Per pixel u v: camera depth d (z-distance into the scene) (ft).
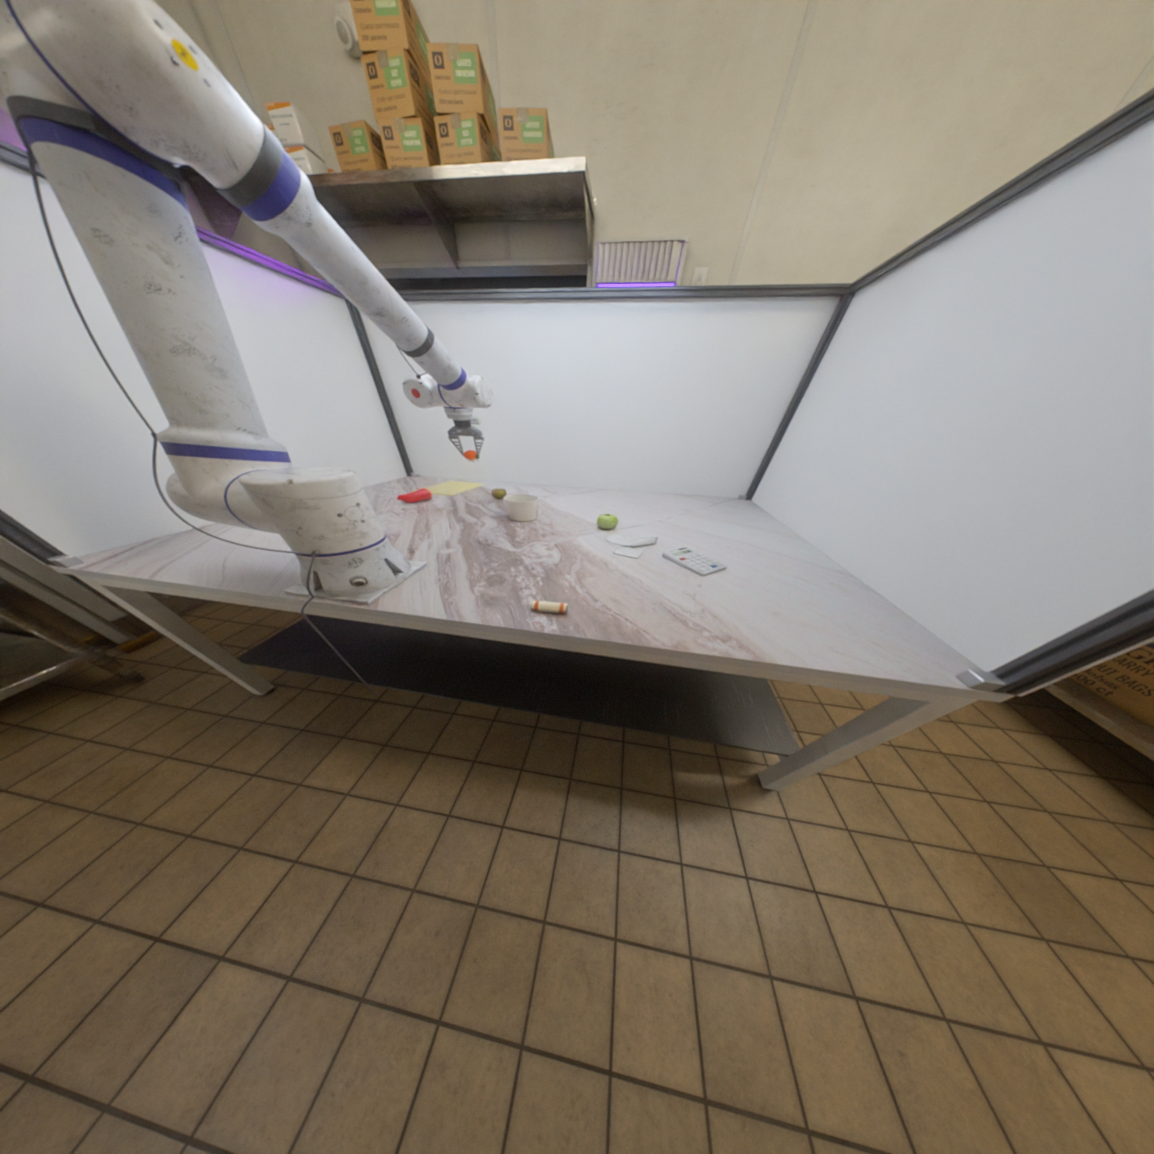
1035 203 1.700
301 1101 1.550
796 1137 1.514
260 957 1.950
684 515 3.924
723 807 2.801
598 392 4.223
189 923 2.066
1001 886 2.380
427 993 1.851
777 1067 1.677
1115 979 1.991
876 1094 1.619
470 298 3.698
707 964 1.987
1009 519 1.561
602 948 2.032
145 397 2.496
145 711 3.461
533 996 1.855
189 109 1.061
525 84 4.107
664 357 3.837
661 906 2.217
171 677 3.899
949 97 3.715
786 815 2.761
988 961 2.040
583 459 4.903
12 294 1.914
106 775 2.859
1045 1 3.278
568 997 1.856
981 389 1.802
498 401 4.523
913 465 2.149
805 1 3.469
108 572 2.131
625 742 3.330
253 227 5.061
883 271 2.682
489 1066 1.651
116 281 1.281
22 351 1.976
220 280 2.797
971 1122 1.562
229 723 3.366
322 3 3.938
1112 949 2.107
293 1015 1.768
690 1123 1.535
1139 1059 1.737
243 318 2.999
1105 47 3.387
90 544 2.363
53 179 1.141
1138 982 1.983
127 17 0.918
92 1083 1.573
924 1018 1.833
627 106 4.100
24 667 3.163
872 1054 1.722
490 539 2.941
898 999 1.891
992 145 3.883
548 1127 1.515
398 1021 1.763
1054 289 1.549
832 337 3.394
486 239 5.165
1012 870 2.469
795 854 2.513
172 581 2.055
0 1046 1.653
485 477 5.425
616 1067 1.661
